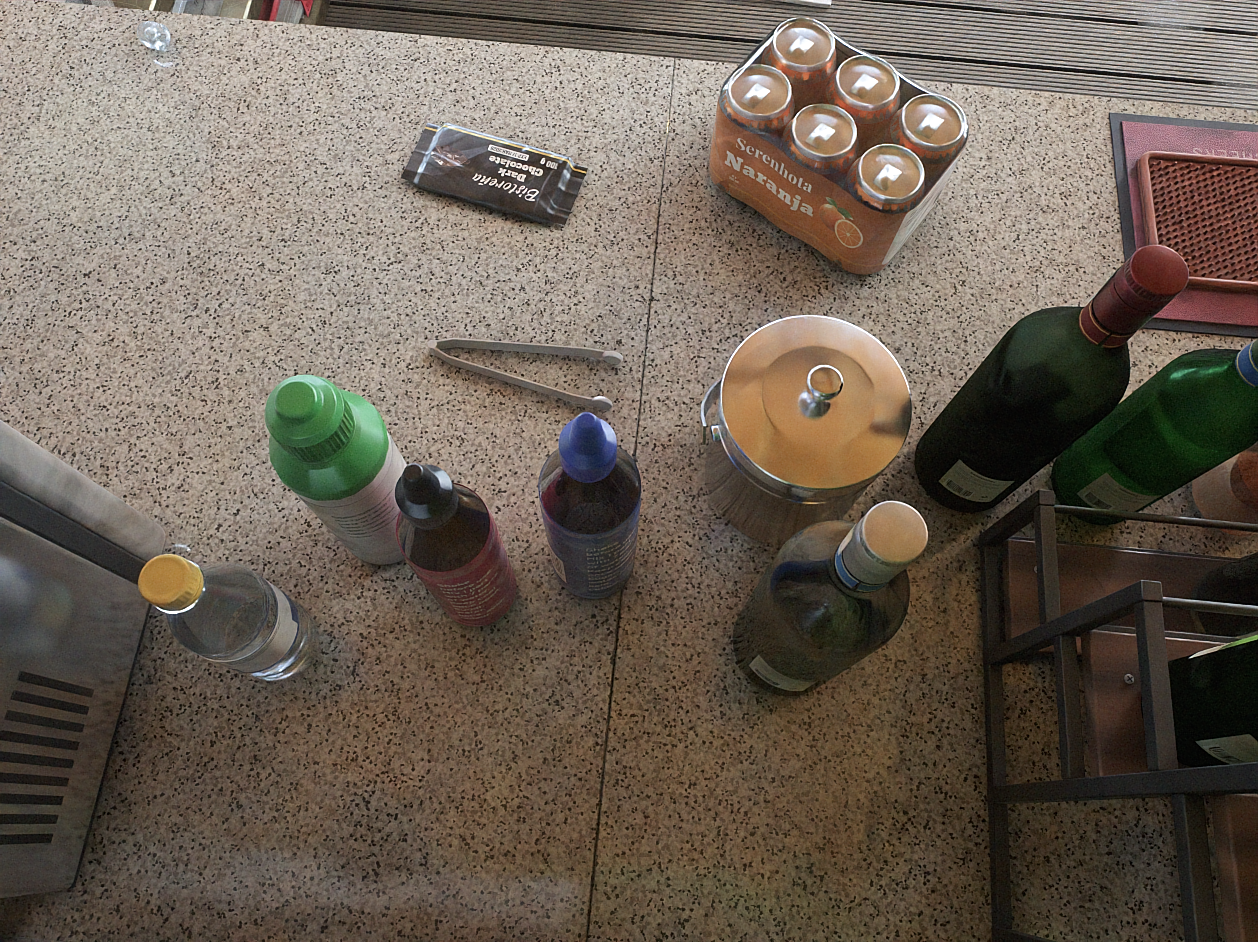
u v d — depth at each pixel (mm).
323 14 2145
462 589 638
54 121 930
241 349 849
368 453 614
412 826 716
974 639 774
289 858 707
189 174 912
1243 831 463
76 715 660
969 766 740
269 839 711
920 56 2172
